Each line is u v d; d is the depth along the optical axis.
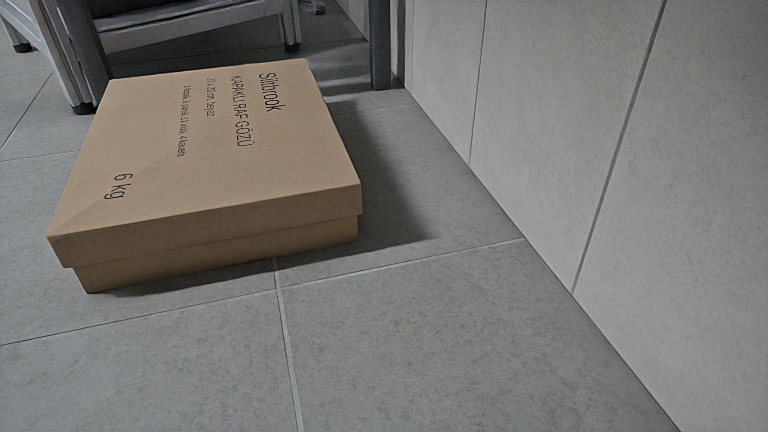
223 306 0.586
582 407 0.475
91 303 0.593
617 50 0.444
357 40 1.352
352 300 0.590
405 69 1.062
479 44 0.705
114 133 0.727
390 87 1.083
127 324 0.567
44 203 0.760
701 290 0.401
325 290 0.604
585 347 0.531
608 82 0.463
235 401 0.487
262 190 0.602
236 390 0.496
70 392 0.498
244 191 0.601
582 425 0.461
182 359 0.527
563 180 0.563
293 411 0.477
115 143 0.703
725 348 0.389
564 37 0.514
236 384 0.502
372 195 0.763
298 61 0.951
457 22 0.763
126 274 0.603
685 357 0.431
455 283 0.610
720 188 0.367
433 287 0.605
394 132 0.925
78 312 0.582
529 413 0.471
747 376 0.374
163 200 0.589
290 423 0.467
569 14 0.500
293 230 0.634
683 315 0.425
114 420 0.473
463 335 0.546
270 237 0.630
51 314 0.580
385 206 0.740
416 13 0.934
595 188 0.509
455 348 0.532
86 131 0.949
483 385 0.496
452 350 0.530
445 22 0.808
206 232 0.592
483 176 0.772
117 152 0.682
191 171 0.640
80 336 0.554
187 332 0.556
